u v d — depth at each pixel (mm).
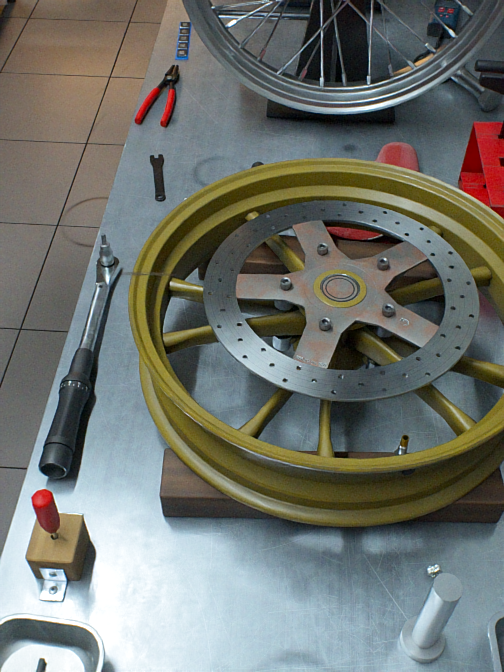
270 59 1437
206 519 819
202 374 947
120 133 2817
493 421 722
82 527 772
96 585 772
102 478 852
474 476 789
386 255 867
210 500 790
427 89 1189
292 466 741
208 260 1023
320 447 749
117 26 3337
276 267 1017
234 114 1318
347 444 881
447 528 812
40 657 713
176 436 821
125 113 2902
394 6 1573
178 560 789
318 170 976
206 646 732
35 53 3189
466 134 1280
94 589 769
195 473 804
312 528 812
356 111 1227
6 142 2780
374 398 737
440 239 885
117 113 2902
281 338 896
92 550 796
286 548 797
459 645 733
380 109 1221
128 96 2978
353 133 1282
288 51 1456
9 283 2310
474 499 785
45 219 2502
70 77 3068
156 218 1140
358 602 760
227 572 780
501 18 1096
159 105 1336
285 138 1272
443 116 1314
